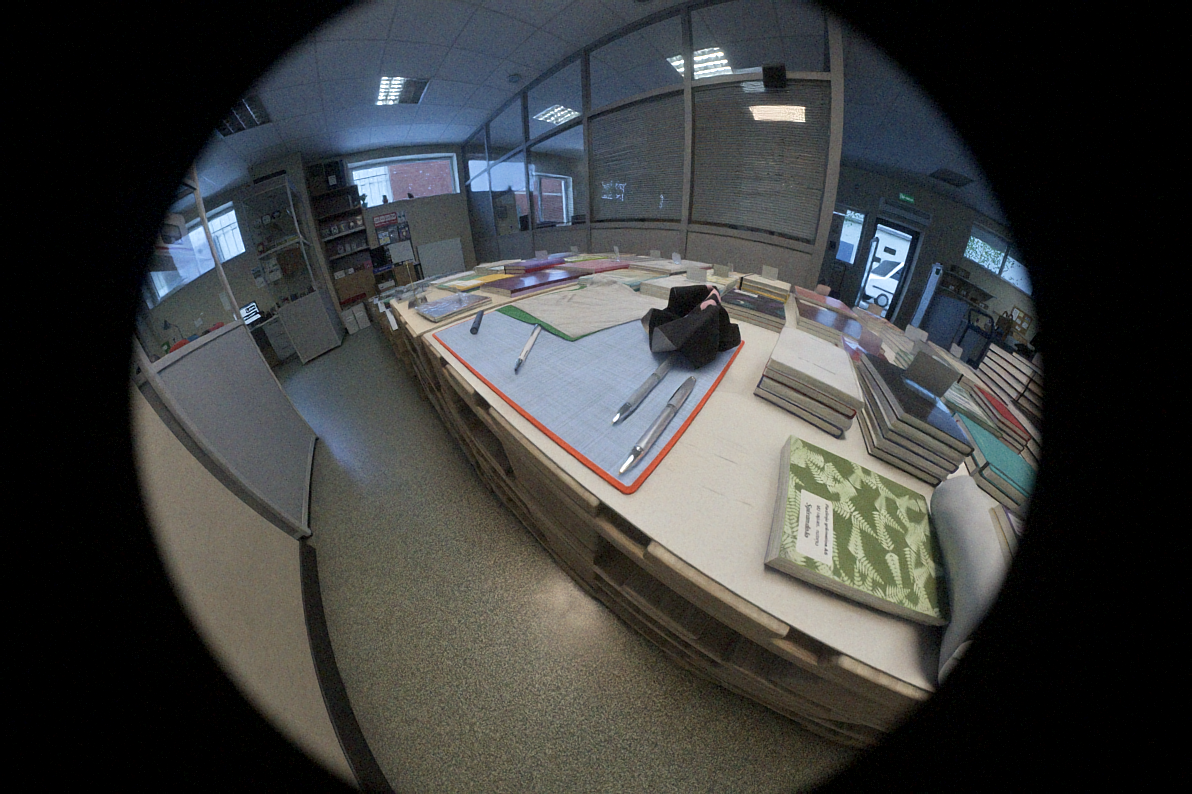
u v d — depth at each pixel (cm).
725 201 132.6
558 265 83.1
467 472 81.9
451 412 51.5
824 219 89.4
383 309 142.6
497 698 27.7
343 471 76.6
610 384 24.0
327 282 221.0
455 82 119.6
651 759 16.1
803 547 8.5
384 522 61.7
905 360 25.8
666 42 81.6
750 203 121.4
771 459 15.7
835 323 37.6
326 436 93.5
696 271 55.0
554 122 263.1
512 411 21.6
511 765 14.7
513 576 53.5
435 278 241.5
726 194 131.6
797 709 9.9
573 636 41.3
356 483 72.7
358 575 45.0
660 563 11.7
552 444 18.3
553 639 40.6
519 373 26.3
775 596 8.2
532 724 23.5
